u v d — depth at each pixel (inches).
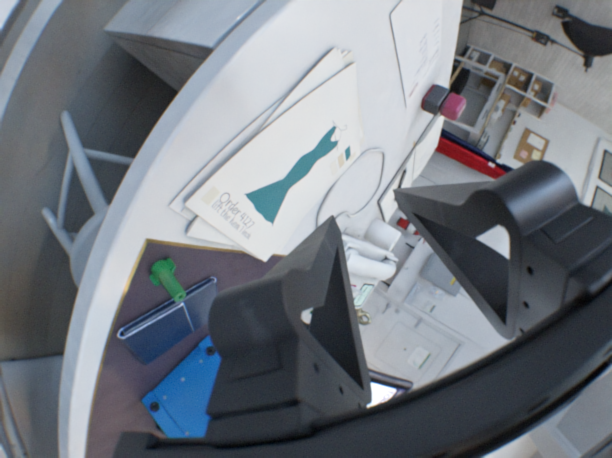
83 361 3.55
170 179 4.62
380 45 8.95
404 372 105.54
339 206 14.88
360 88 9.64
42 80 10.12
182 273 6.19
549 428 75.42
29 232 13.23
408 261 120.01
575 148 115.77
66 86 12.56
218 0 5.76
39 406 9.90
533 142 121.61
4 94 6.06
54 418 10.61
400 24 9.09
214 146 5.31
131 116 20.53
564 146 117.55
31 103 9.99
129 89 18.79
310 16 5.40
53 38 9.23
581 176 111.33
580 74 97.07
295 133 7.48
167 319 5.82
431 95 17.44
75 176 17.06
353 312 3.19
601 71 86.13
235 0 5.41
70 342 3.60
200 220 5.81
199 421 6.32
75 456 2.92
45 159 13.25
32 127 10.92
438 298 111.25
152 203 4.44
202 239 6.40
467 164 118.92
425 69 14.72
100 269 3.80
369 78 9.77
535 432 79.25
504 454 81.52
